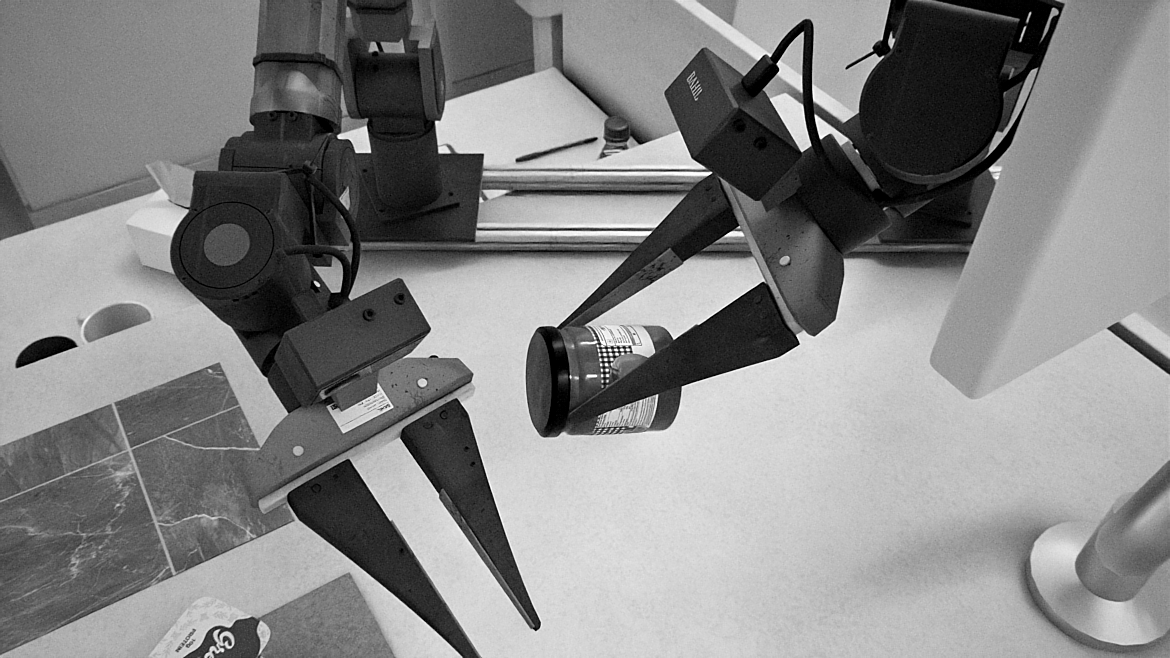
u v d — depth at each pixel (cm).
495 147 152.0
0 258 133.4
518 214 101.3
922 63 42.6
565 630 69.3
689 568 72.8
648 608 70.5
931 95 42.6
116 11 231.5
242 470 78.6
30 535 74.3
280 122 58.9
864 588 71.8
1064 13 30.6
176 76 248.8
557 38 291.7
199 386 84.7
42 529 74.7
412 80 87.6
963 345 39.8
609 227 96.8
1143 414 83.4
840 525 75.5
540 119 157.4
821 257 48.9
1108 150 32.4
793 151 46.5
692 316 91.2
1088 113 31.1
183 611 70.1
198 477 78.1
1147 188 36.2
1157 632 68.1
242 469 78.7
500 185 103.5
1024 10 46.6
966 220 96.2
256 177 51.7
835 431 81.9
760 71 47.9
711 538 74.6
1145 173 35.2
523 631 69.2
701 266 96.0
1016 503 77.0
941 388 85.3
